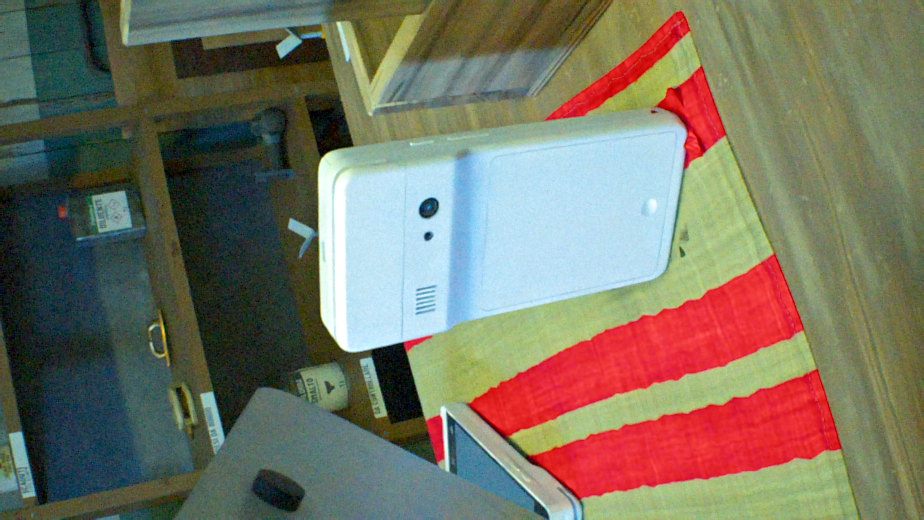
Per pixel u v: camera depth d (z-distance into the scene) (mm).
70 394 2324
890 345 357
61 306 2374
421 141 398
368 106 520
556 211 429
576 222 436
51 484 2249
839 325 381
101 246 2450
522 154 407
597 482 575
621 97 487
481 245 420
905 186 338
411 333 419
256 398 110
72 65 2559
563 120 428
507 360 655
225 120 2593
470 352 707
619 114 438
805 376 402
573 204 431
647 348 506
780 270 406
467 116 647
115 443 2329
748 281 426
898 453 360
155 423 2376
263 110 2375
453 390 746
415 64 482
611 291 528
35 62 2525
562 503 590
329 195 383
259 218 2614
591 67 508
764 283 416
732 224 429
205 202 2576
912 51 322
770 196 405
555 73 541
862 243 362
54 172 2466
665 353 492
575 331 569
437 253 406
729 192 427
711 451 470
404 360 2641
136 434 2353
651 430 515
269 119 2339
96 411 2335
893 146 339
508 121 599
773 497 432
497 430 689
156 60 2553
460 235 411
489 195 410
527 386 636
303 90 2321
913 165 332
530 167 412
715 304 450
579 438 586
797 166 387
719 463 466
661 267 472
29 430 2265
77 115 2119
